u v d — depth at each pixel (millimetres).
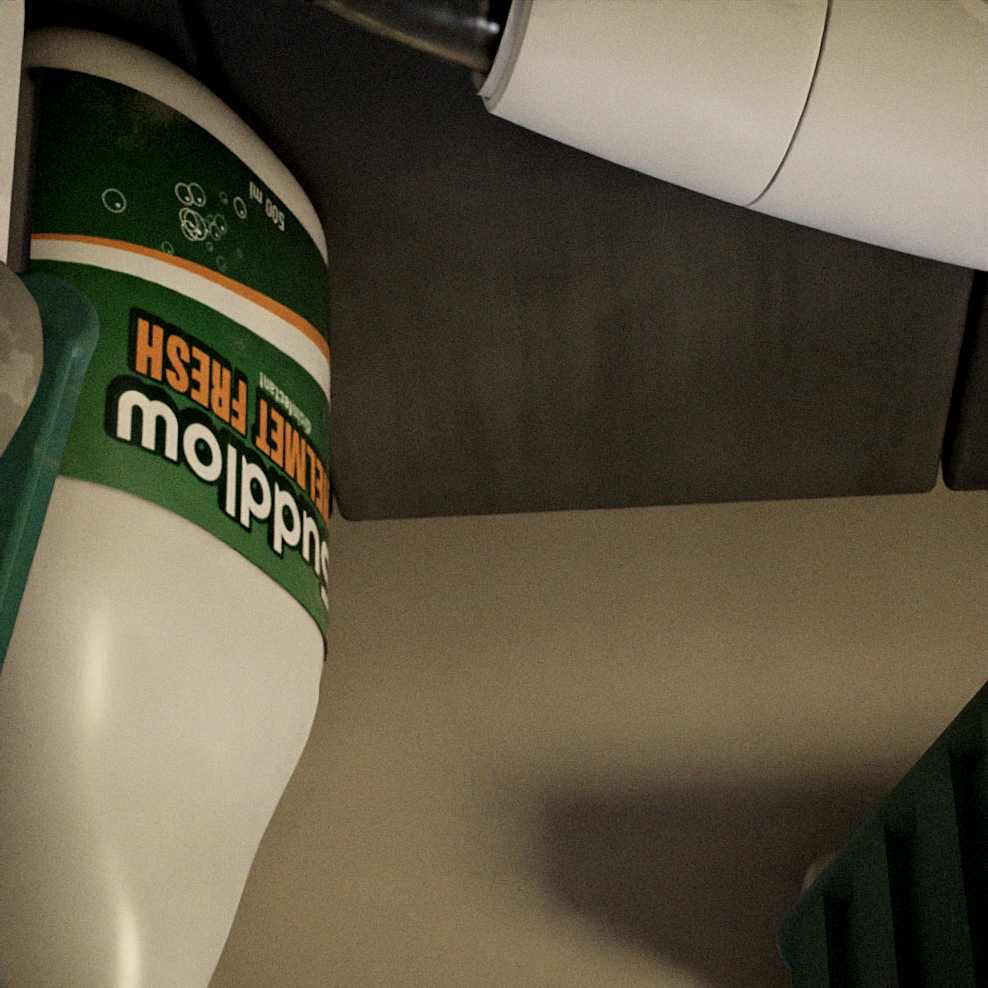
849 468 490
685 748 512
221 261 360
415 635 527
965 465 490
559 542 534
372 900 502
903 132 321
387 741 517
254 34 364
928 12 319
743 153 324
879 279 428
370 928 500
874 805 504
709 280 427
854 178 325
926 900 104
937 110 320
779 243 417
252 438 356
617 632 524
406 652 525
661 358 450
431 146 390
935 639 518
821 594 525
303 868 506
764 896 497
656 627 524
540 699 519
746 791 507
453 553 535
